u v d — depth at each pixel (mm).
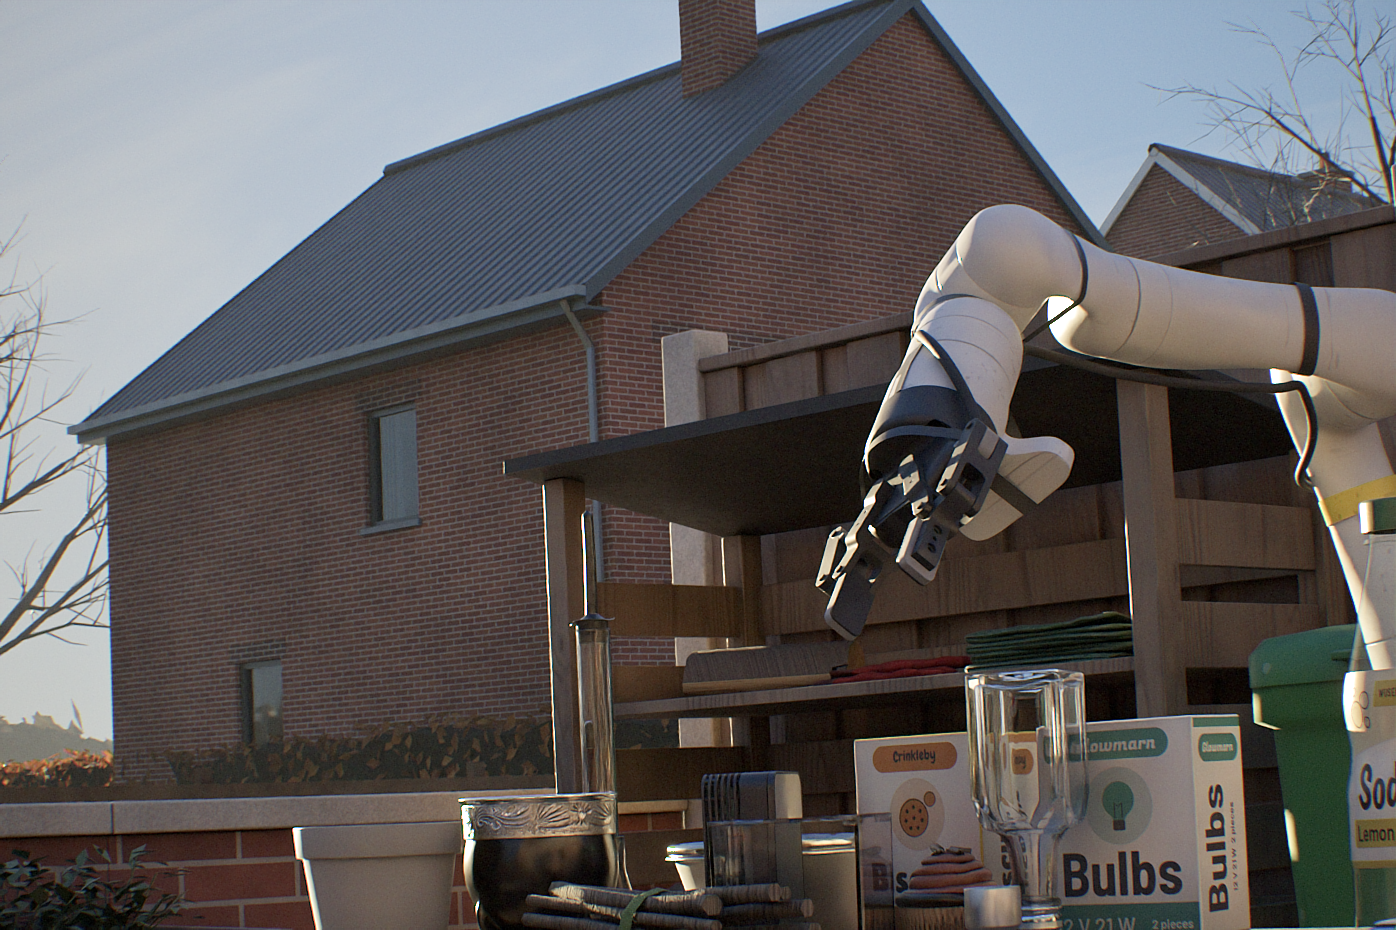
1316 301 1732
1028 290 1616
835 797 4433
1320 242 3792
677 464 4110
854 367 4449
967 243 1624
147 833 3917
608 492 4335
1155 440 3384
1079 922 1449
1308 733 3023
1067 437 3762
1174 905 1411
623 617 4330
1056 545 4102
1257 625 3526
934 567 1396
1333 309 1735
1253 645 3513
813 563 4499
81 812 3818
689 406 4720
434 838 1463
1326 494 1800
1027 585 4079
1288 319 1716
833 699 3869
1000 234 1610
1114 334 1669
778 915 1279
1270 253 3821
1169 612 3361
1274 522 3584
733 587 4514
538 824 1484
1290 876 3740
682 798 4373
